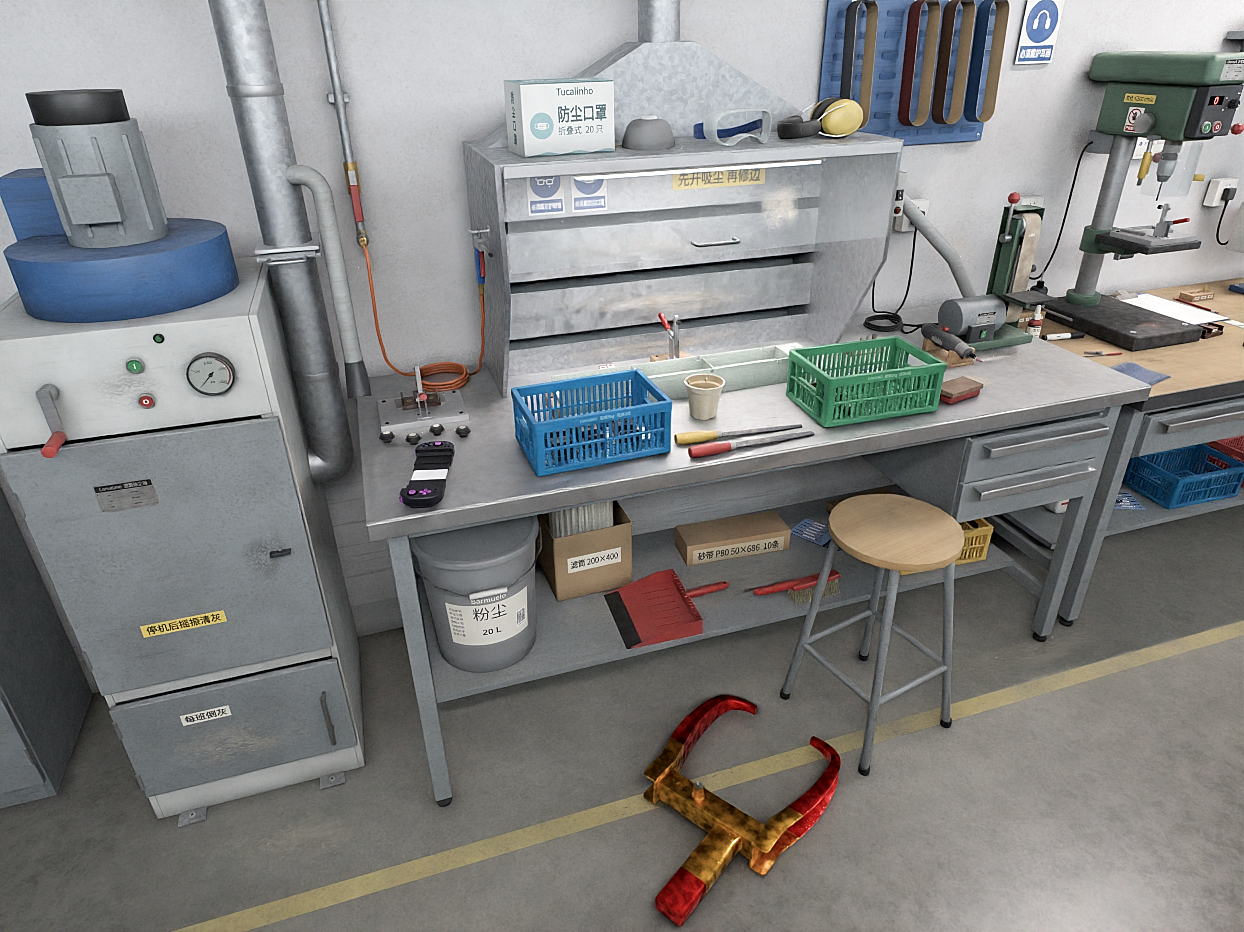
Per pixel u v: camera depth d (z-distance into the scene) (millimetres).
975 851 1804
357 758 2022
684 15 1969
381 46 1797
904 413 1839
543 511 1650
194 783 1876
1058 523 2622
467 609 1931
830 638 2440
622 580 2345
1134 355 2309
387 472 1656
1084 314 2502
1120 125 2322
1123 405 2147
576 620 2226
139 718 1753
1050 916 1671
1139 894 1711
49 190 1556
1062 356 2175
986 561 2442
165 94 1713
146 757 1803
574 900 1716
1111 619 2499
